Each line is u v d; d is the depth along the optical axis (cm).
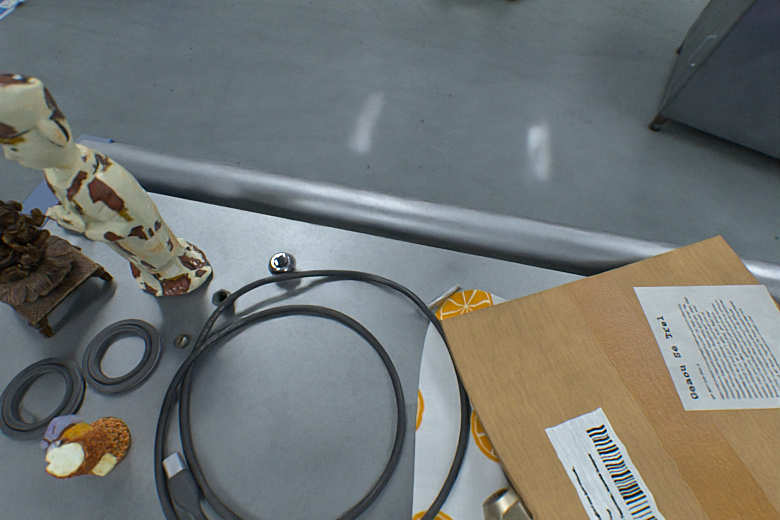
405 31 217.9
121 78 191.9
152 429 28.4
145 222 26.1
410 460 27.7
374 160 167.0
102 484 26.6
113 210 23.8
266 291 34.2
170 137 171.7
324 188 40.2
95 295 33.7
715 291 34.7
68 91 186.1
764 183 164.6
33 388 29.7
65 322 32.4
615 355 31.4
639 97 192.2
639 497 26.4
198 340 31.1
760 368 31.1
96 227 24.4
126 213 24.4
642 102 190.3
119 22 216.9
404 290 33.1
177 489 25.4
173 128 174.6
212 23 218.2
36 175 159.0
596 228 150.9
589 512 25.6
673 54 211.6
